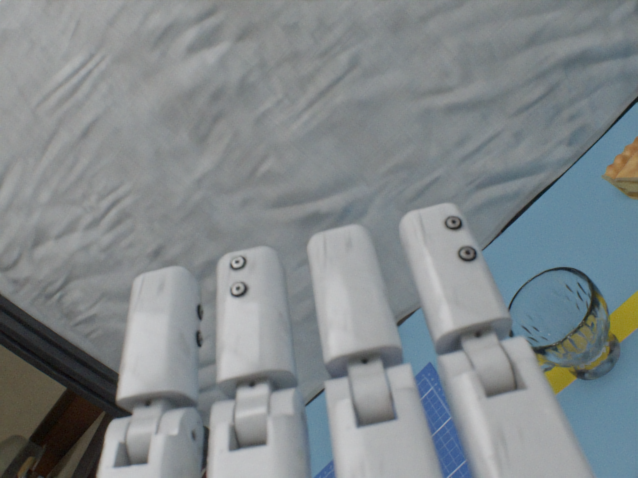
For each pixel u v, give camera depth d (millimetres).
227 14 428
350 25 438
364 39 444
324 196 504
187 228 517
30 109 454
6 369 1477
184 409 72
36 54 430
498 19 435
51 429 1606
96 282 540
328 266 82
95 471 1449
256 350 74
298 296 559
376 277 80
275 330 76
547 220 475
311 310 568
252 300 80
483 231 532
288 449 61
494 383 64
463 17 434
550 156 497
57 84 443
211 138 479
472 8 431
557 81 461
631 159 377
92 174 487
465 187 512
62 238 515
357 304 76
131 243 525
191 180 495
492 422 57
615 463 256
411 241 84
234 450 65
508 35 441
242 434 66
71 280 537
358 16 436
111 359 593
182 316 83
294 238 534
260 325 77
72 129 464
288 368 73
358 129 479
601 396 296
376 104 468
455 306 72
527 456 53
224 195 506
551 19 437
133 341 79
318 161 490
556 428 54
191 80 448
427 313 76
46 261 525
